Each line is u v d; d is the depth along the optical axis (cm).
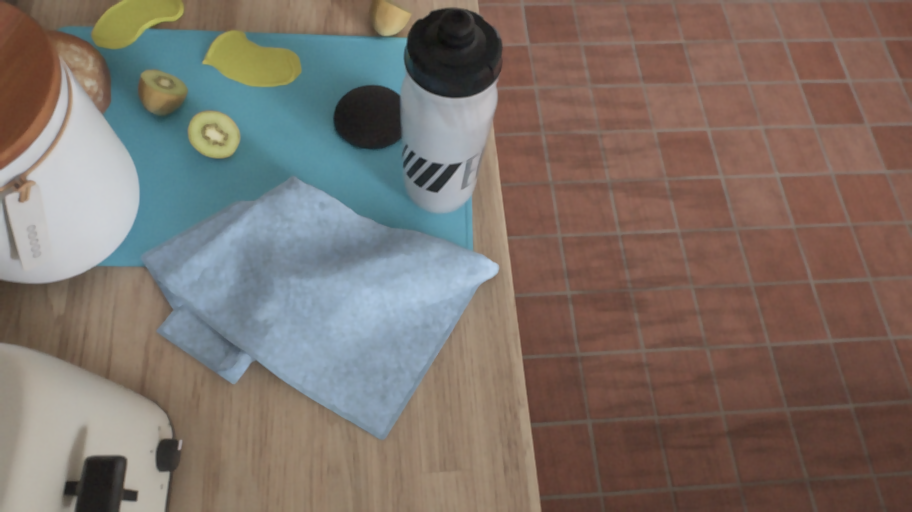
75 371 37.2
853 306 157.7
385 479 49.9
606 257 159.5
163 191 58.5
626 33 188.6
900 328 156.0
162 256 55.8
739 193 168.8
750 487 139.5
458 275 54.2
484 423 52.0
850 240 164.9
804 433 144.8
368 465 50.3
